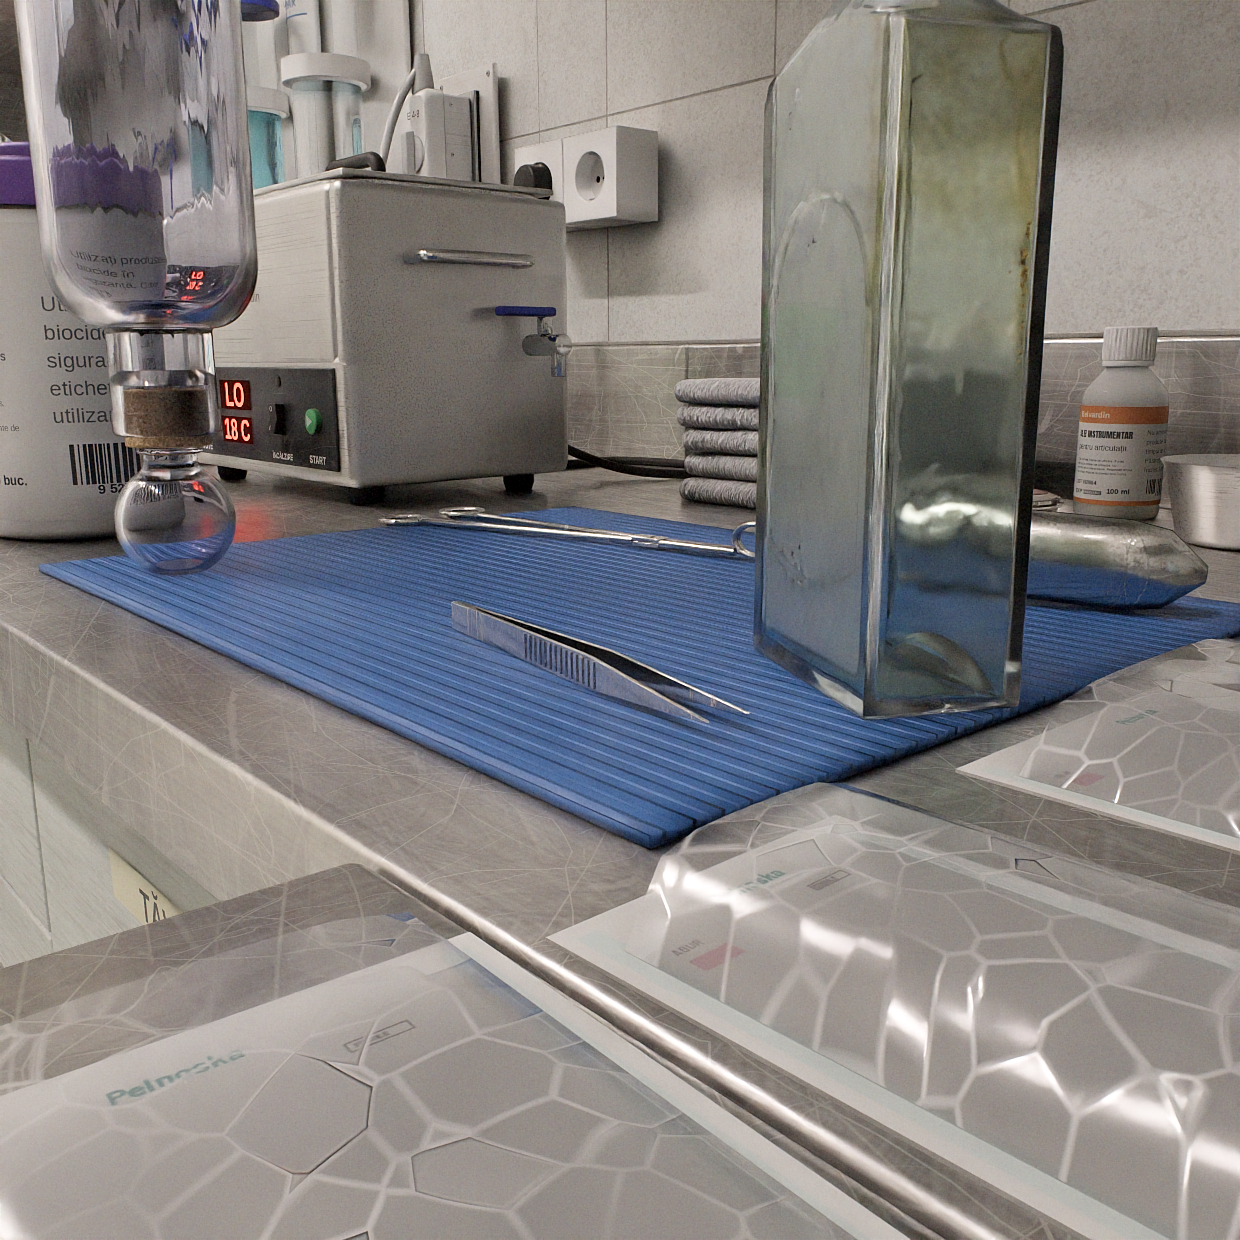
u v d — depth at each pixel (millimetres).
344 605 429
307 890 207
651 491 810
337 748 282
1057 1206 128
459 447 761
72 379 585
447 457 757
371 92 1316
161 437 471
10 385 583
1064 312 759
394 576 486
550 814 241
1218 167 676
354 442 714
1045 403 752
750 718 293
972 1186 133
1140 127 706
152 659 366
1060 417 746
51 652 377
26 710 409
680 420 743
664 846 225
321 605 430
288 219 730
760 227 940
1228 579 485
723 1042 161
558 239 786
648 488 829
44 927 602
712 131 963
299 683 330
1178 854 220
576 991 177
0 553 568
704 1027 163
